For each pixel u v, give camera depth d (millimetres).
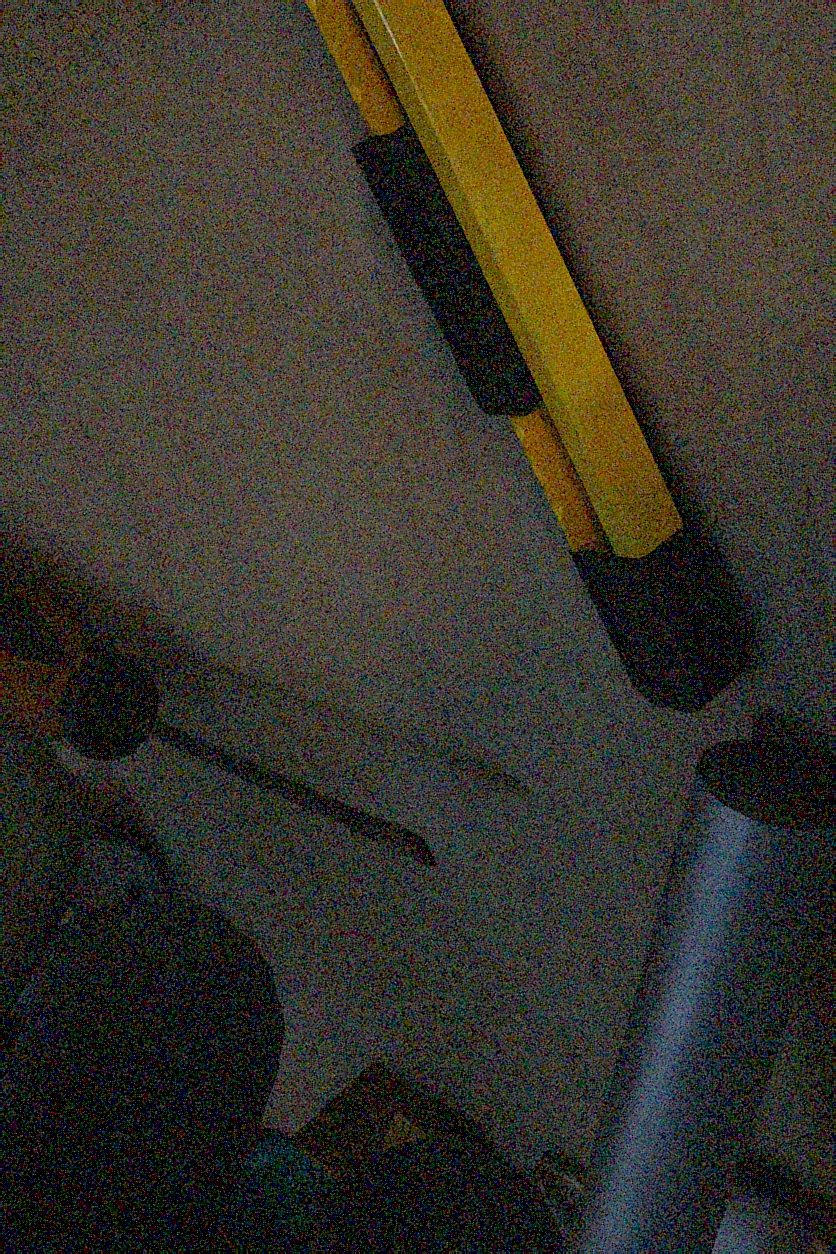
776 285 175
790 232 169
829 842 209
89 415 324
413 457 247
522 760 275
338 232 228
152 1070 105
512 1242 107
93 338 303
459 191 188
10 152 286
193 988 108
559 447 209
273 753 353
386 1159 112
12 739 97
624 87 174
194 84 233
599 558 209
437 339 225
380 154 191
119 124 254
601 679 243
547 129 186
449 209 192
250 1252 541
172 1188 103
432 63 184
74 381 320
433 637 273
